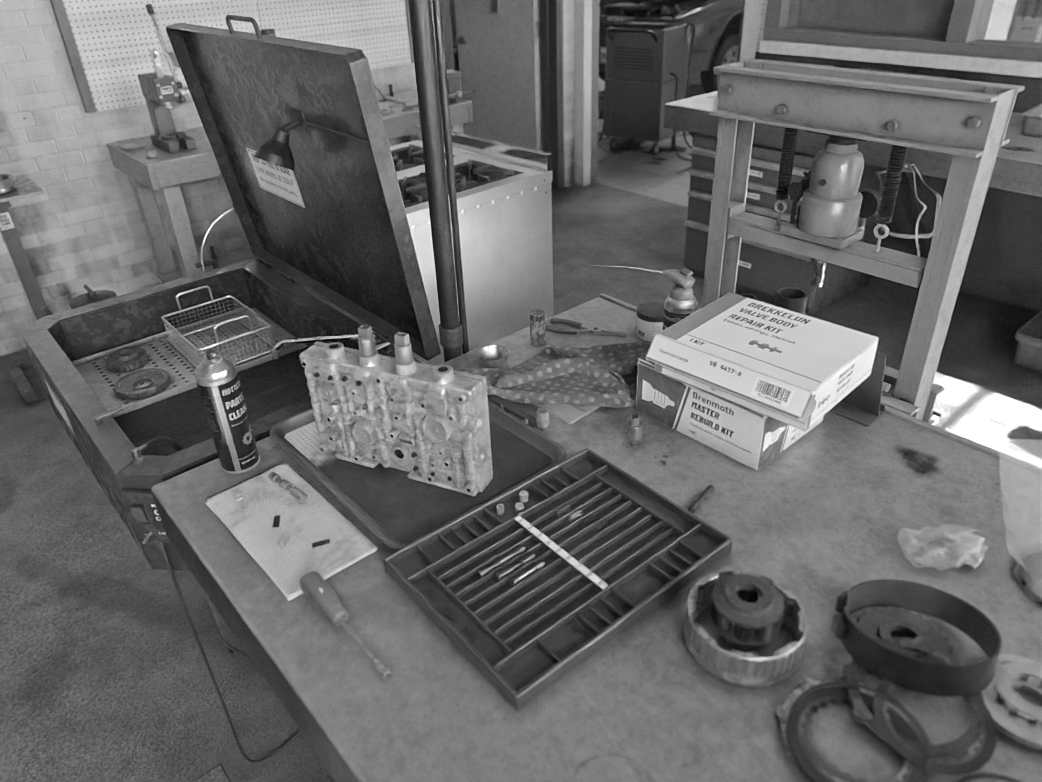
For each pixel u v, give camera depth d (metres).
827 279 3.788
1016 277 3.775
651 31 5.982
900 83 1.553
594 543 1.133
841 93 1.567
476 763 0.857
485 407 1.210
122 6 3.536
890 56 3.807
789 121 1.667
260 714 1.967
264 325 2.146
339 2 4.189
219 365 1.251
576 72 5.494
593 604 1.029
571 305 4.031
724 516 1.198
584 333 1.755
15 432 3.163
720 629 0.947
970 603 1.029
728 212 1.902
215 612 2.098
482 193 2.965
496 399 1.484
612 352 1.623
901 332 3.636
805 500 1.224
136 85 3.693
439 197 1.513
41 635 2.220
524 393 1.481
